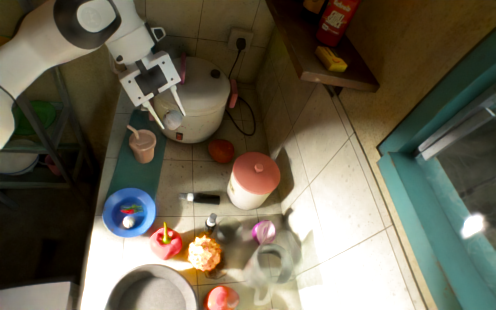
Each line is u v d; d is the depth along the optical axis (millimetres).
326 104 619
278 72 919
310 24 522
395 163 398
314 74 407
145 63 494
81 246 1303
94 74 1018
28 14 384
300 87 753
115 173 772
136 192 729
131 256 651
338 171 566
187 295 600
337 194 565
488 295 296
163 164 841
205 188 830
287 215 809
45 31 355
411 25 378
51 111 1003
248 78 1166
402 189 375
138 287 593
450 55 318
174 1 828
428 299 334
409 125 393
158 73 500
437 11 335
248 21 933
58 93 1060
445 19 324
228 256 722
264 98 1056
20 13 774
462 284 296
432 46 343
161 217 737
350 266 502
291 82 813
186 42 970
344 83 430
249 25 948
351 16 426
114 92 1116
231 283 679
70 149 1387
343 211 540
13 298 650
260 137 1017
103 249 640
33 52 393
